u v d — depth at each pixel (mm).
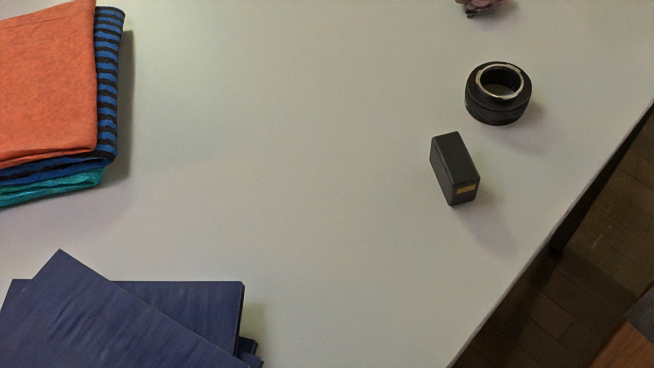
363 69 579
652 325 559
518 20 600
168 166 531
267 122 550
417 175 503
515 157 505
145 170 530
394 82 566
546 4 609
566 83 547
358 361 417
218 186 514
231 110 563
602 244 1389
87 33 575
